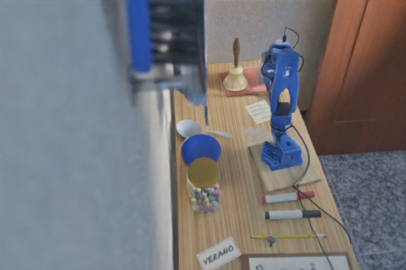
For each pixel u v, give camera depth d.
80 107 0.206
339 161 1.741
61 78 0.179
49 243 0.150
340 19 1.243
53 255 0.154
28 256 0.131
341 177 1.675
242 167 0.905
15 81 0.131
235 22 1.510
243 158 0.926
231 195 0.848
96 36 0.255
